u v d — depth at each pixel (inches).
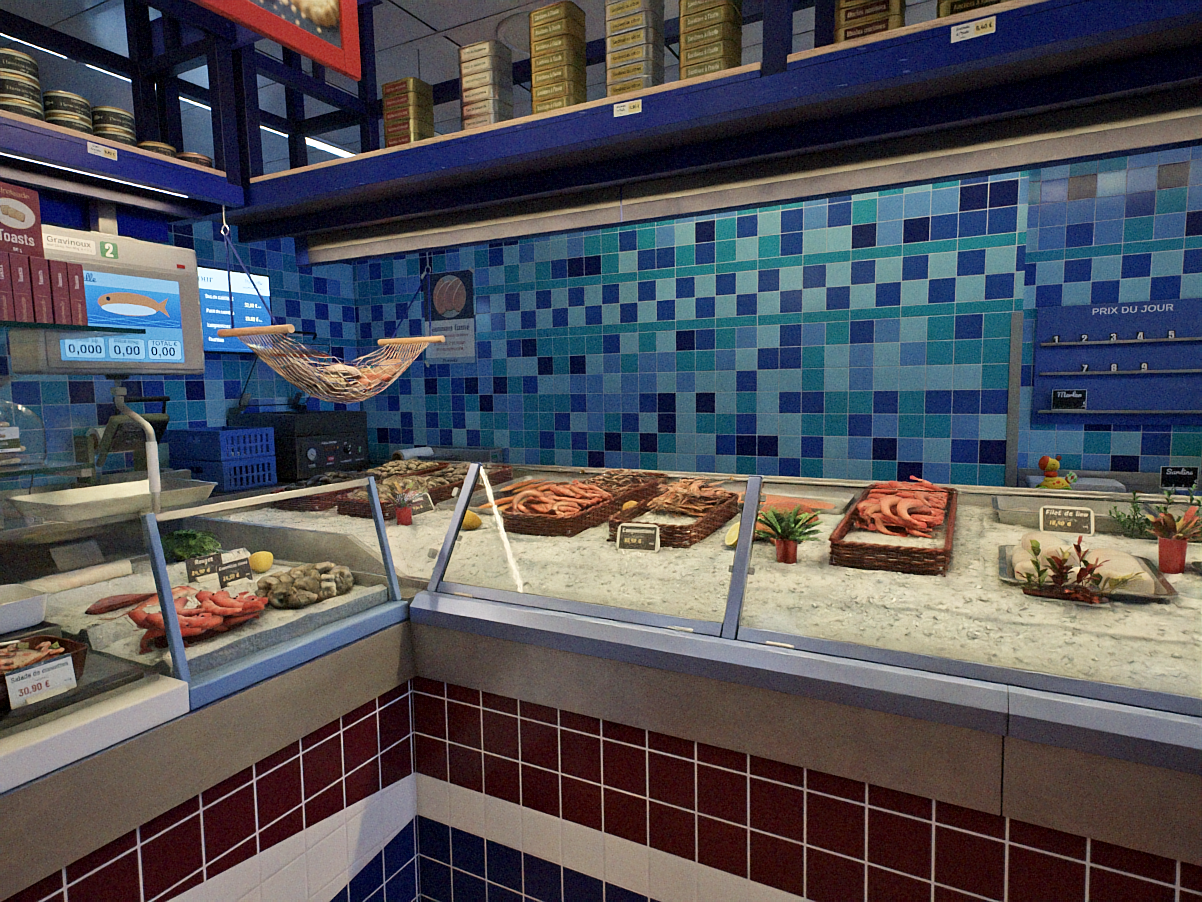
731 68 46.43
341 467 157.08
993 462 121.13
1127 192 128.07
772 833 50.18
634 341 150.47
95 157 57.29
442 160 57.92
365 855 61.04
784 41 44.89
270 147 131.62
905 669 45.87
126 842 43.76
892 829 46.29
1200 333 124.65
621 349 152.07
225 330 75.54
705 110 47.37
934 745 44.17
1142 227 127.52
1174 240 125.65
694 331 143.99
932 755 44.28
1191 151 123.63
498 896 62.73
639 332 149.73
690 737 51.99
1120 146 50.12
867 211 126.83
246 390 160.62
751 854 51.08
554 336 159.65
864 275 127.99
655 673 52.87
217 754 47.93
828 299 131.25
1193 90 48.12
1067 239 132.71
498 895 62.72
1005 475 120.39
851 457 131.85
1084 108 50.87
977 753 43.07
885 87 43.40
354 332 187.74
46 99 57.10
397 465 106.96
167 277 69.50
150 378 142.18
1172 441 128.23
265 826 52.26
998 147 53.45
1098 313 131.00
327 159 138.92
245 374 160.30
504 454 169.14
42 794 39.36
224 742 48.40
